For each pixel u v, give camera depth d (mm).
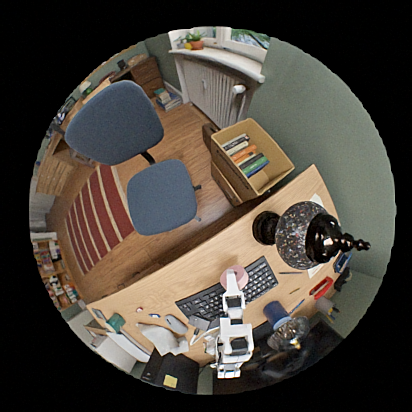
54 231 1042
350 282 264
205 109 945
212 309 292
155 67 676
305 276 319
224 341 112
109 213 1066
